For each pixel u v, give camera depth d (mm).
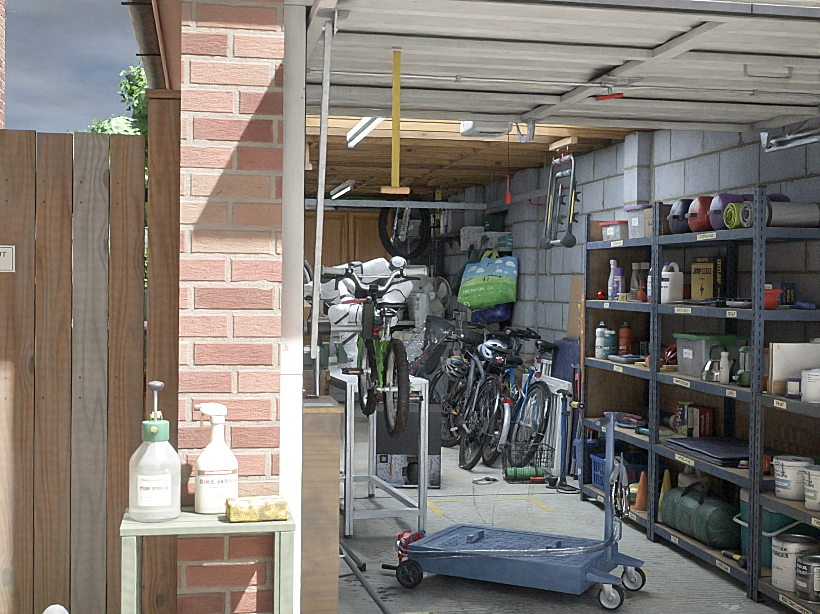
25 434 3299
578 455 7158
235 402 3007
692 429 6079
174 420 3321
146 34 4578
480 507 6762
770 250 5622
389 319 4585
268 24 3002
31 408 3301
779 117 4976
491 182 10201
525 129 7362
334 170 9967
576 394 7909
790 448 5417
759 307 4837
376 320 4785
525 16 3170
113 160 3330
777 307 5273
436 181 10527
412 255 10725
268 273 3016
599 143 7880
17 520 3300
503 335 8925
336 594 3954
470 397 8544
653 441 5910
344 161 9193
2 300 3279
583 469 7026
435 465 7486
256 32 2996
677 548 5778
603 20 3207
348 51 3687
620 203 7630
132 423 3356
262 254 3012
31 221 3290
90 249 3323
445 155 8898
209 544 3002
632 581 4949
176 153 3305
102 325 3334
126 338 3348
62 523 3324
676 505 5690
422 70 4006
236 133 2992
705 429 6159
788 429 5437
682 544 5553
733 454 5291
